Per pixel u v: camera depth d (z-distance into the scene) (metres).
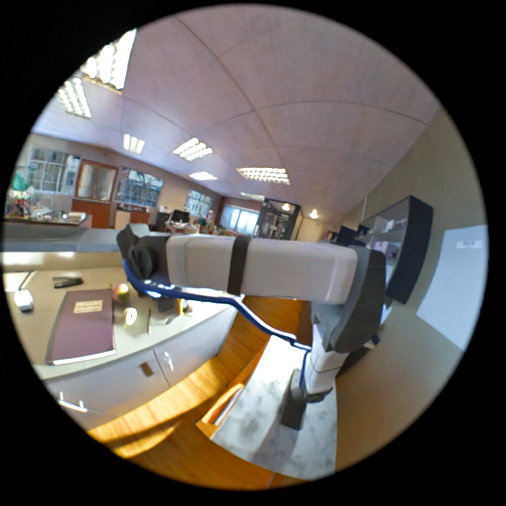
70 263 0.191
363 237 0.830
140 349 0.185
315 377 0.108
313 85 0.268
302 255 0.086
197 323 0.388
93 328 0.123
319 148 0.904
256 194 3.945
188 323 0.370
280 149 1.223
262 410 0.120
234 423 0.083
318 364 0.105
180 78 0.295
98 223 1.777
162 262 0.102
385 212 0.498
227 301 0.102
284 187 2.499
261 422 0.088
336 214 2.610
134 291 0.372
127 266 0.099
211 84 0.406
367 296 0.060
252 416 0.104
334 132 0.596
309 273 0.086
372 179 0.819
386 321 0.323
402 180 0.371
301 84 0.295
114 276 0.367
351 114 0.335
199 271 0.102
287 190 2.608
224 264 0.099
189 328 0.352
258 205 4.959
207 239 0.105
